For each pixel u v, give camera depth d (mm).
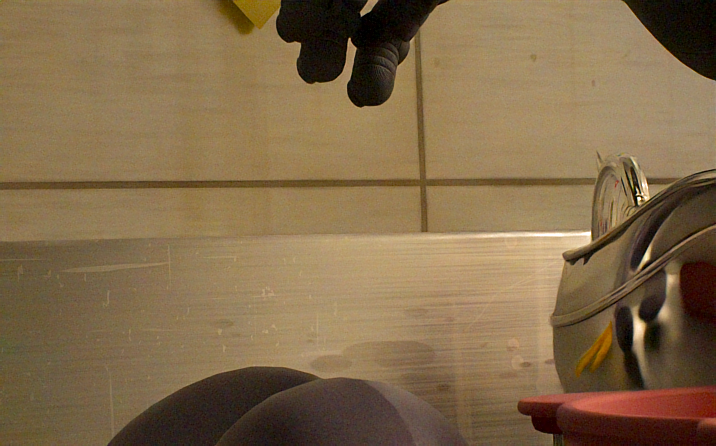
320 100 763
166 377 703
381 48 621
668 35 533
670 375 513
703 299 506
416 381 752
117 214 721
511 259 775
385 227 774
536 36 812
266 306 723
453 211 789
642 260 508
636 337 513
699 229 498
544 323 781
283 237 729
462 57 794
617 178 627
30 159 706
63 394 685
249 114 748
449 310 760
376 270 746
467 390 762
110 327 694
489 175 798
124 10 726
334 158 765
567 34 819
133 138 725
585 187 820
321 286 735
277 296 726
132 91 726
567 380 544
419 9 625
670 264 506
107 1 723
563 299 542
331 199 763
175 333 706
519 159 805
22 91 706
